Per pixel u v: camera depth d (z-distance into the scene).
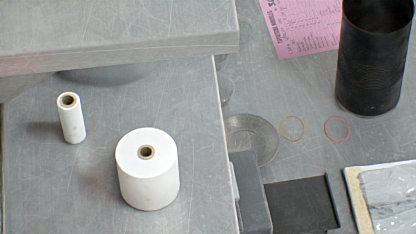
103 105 1.276
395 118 1.872
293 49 1.954
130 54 0.924
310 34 1.972
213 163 1.231
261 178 1.708
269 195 1.763
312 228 1.729
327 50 1.952
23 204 1.208
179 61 1.308
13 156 1.242
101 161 1.236
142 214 1.198
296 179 1.778
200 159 1.234
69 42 0.912
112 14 0.927
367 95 1.826
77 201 1.209
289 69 1.932
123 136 1.253
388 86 1.816
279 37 1.969
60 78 1.298
